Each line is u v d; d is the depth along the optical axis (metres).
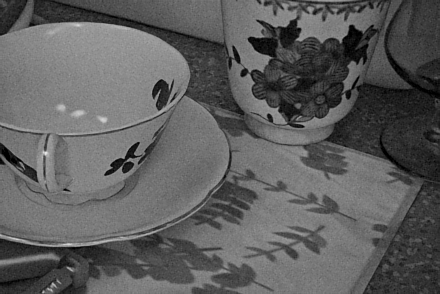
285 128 0.441
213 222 0.405
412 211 0.418
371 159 0.447
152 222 0.372
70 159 0.361
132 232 0.359
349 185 0.430
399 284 0.379
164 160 0.425
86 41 0.427
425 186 0.433
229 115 0.473
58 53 0.425
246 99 0.439
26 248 0.364
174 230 0.399
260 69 0.422
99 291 0.367
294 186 0.428
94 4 0.552
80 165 0.365
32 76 0.421
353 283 0.377
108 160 0.368
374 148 0.457
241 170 0.436
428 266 0.389
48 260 0.364
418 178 0.436
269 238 0.398
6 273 0.360
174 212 0.375
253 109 0.439
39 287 0.355
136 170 0.393
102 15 0.557
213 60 0.519
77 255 0.365
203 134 0.426
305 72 0.416
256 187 0.426
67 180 0.365
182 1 0.524
